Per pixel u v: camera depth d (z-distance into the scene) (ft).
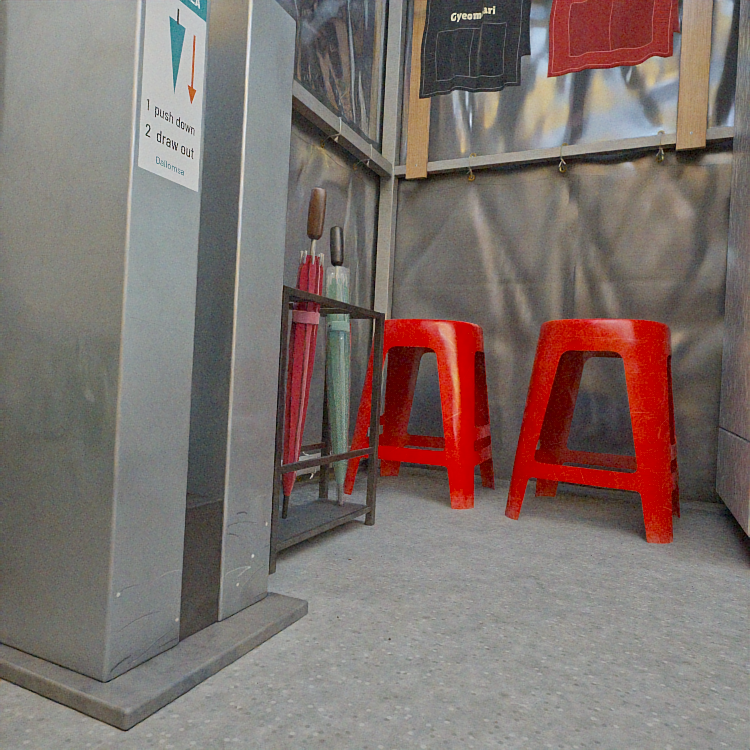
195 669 1.857
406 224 6.523
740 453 3.798
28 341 1.922
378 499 4.827
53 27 1.901
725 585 3.101
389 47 6.487
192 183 1.966
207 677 1.904
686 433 5.336
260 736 1.625
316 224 3.231
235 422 2.228
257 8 2.234
